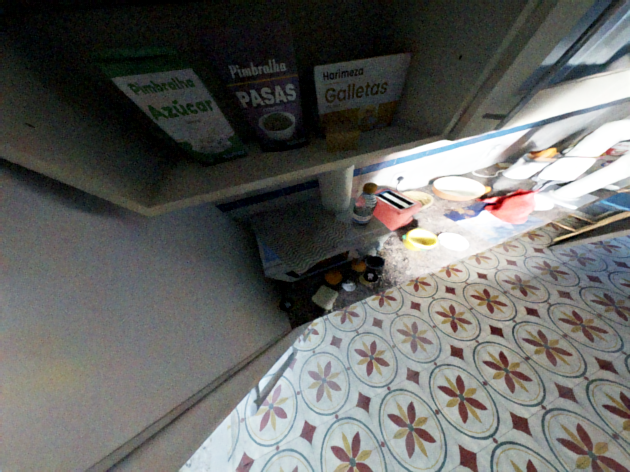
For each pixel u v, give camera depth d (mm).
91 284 155
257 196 580
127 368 147
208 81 272
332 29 269
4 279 115
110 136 208
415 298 1248
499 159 1071
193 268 286
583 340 975
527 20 165
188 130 229
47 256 139
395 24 256
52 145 143
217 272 343
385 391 912
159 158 283
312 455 785
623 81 304
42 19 183
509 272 1313
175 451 148
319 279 623
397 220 654
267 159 282
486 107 236
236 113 325
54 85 174
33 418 99
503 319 1092
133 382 146
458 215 787
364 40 296
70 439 106
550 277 1252
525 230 683
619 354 917
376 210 723
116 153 203
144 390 150
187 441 159
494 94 219
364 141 295
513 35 173
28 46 171
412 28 239
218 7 215
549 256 1373
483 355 975
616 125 460
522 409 816
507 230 692
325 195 462
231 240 487
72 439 107
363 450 779
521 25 167
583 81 262
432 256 642
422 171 846
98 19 194
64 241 153
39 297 124
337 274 566
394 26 258
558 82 249
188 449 156
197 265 299
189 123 223
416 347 1036
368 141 292
